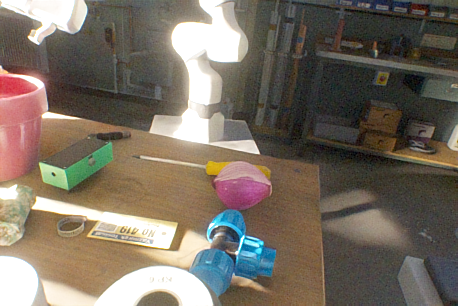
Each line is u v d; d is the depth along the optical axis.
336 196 2.219
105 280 0.313
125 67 3.404
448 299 0.462
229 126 1.297
